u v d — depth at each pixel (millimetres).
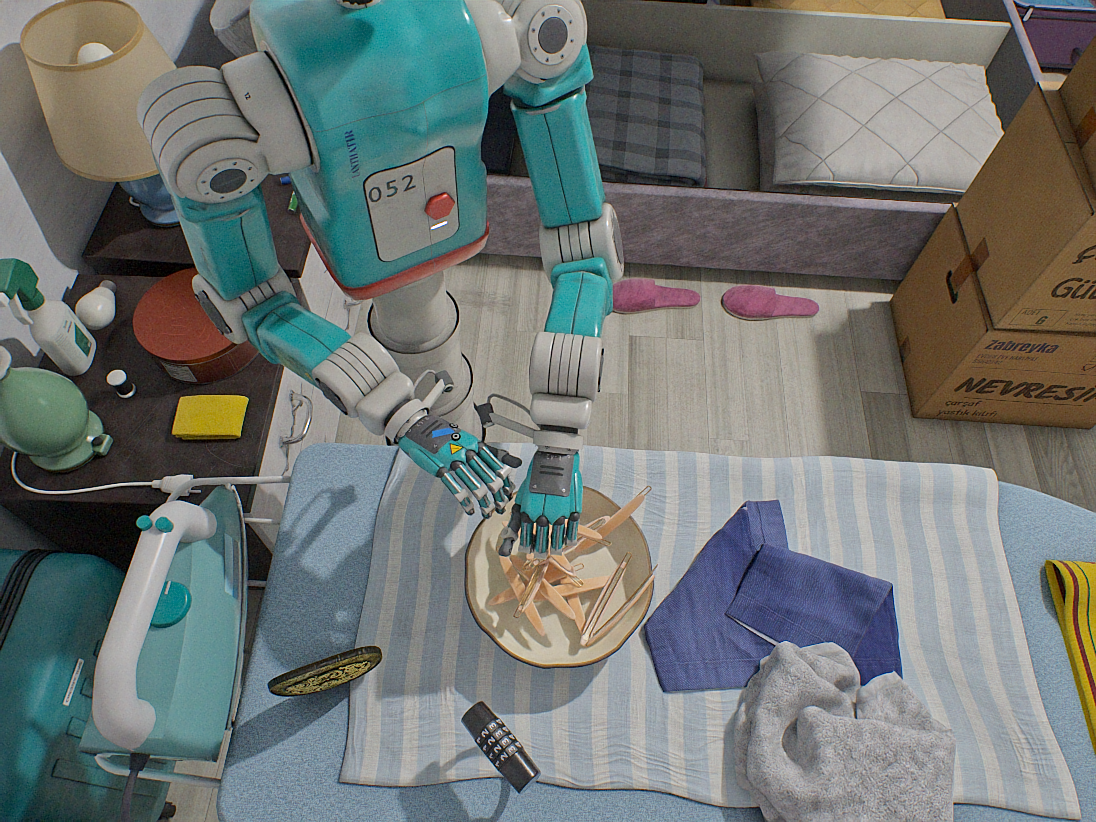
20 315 1165
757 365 1983
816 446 1869
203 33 1897
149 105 608
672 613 754
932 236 1874
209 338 1266
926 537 814
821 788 645
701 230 1951
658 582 783
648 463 847
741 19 2264
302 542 796
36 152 1331
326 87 603
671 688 728
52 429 1129
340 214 722
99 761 706
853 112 2041
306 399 1423
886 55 2333
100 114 1205
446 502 821
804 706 696
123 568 1490
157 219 1465
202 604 711
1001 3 2292
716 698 728
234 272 746
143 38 1205
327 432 1688
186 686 673
